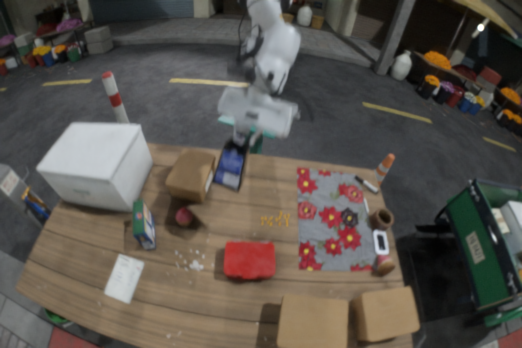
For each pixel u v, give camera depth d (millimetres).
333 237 797
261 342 550
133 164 766
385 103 3214
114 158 666
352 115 2812
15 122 2224
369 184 964
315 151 2253
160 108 2532
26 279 524
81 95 2696
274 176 966
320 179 978
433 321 1194
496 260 833
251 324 583
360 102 3096
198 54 3766
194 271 672
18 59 3800
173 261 684
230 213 829
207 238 754
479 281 916
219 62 3546
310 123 2568
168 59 3568
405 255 1559
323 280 688
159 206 814
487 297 822
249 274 629
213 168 920
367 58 4338
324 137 2422
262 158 1030
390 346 539
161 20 5318
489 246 907
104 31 3623
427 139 2709
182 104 2613
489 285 834
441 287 1369
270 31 494
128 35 4326
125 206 739
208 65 3437
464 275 1426
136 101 2615
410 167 2262
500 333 1033
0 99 2676
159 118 2400
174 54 3740
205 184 814
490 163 2605
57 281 557
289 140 2325
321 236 796
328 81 3437
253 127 1184
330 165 1043
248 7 600
